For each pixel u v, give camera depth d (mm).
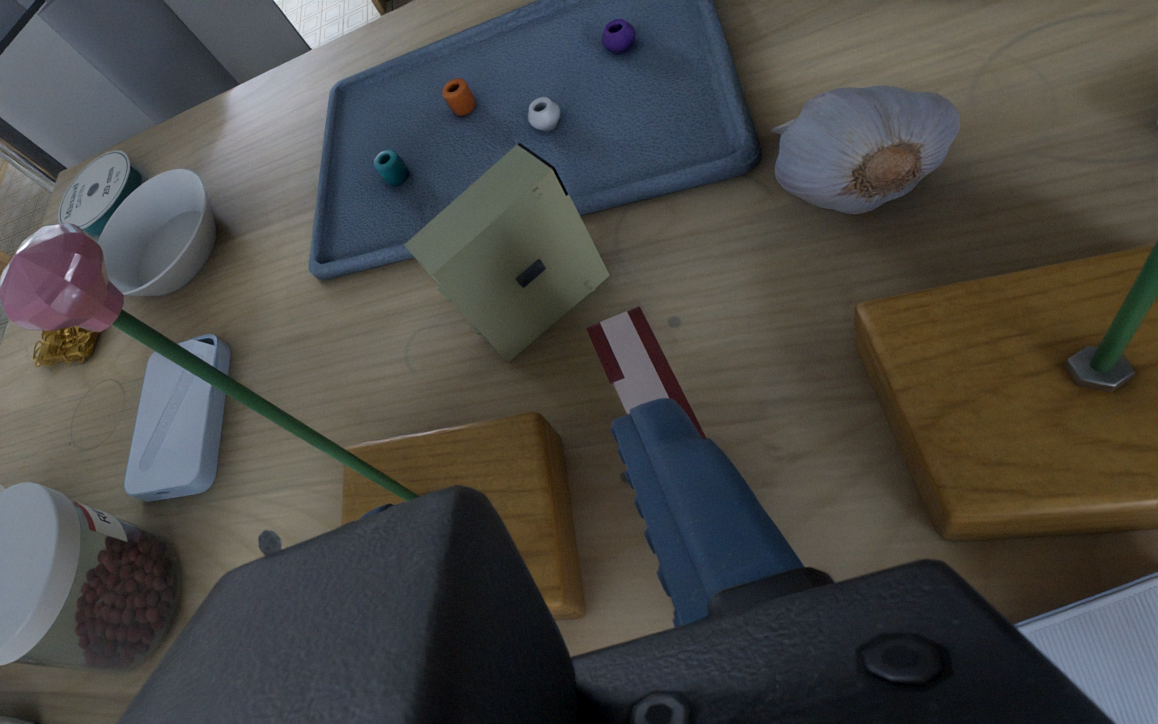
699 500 81
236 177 578
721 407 299
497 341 348
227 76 918
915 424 234
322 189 493
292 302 470
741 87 359
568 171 397
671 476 88
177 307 534
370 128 510
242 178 573
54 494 361
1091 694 199
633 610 279
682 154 364
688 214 351
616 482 307
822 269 305
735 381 301
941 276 280
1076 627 206
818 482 268
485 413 356
